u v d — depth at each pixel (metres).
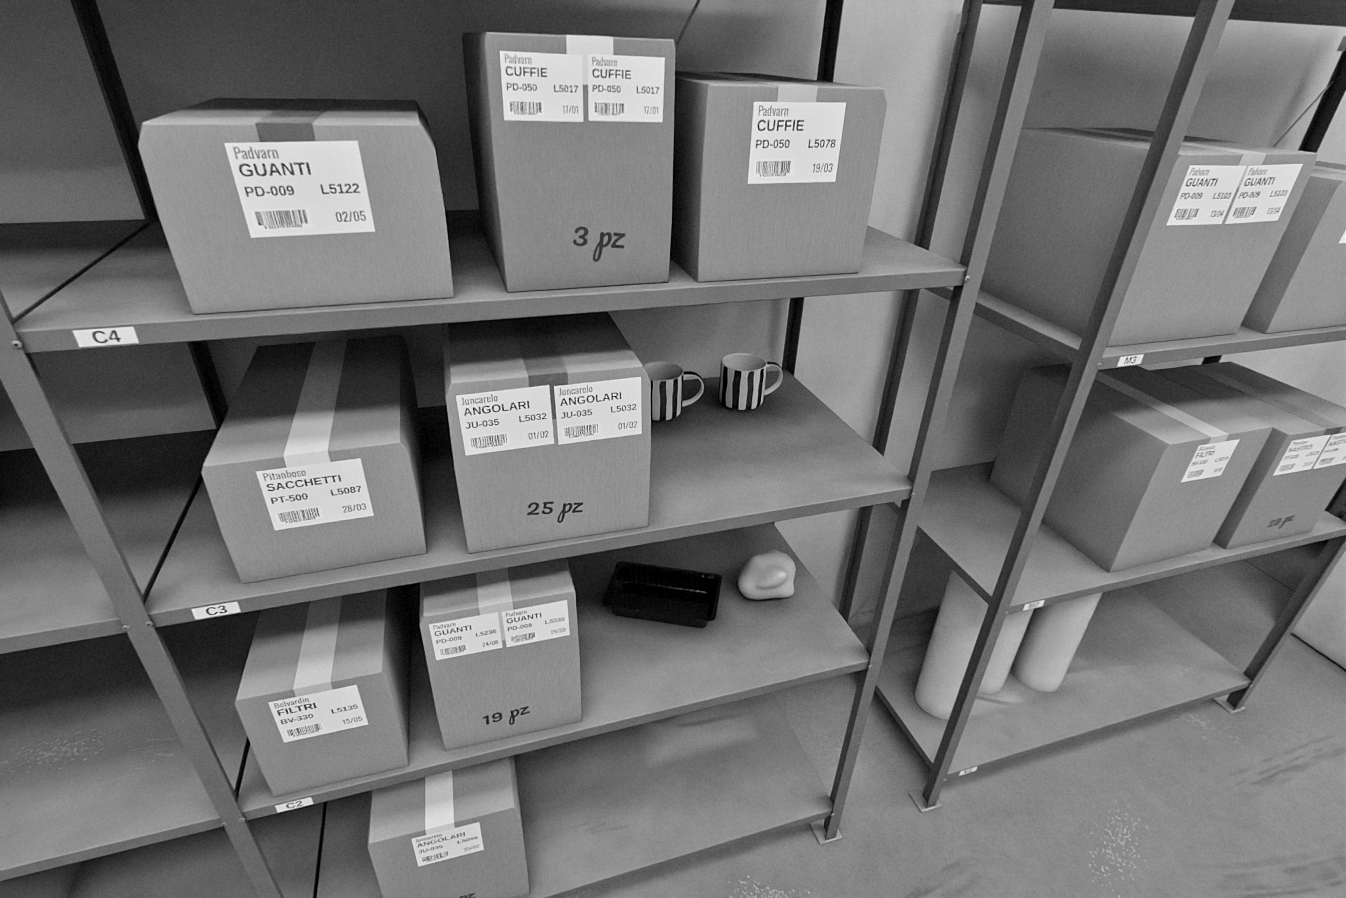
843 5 1.258
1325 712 2.026
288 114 0.719
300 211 0.692
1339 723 1.994
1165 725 1.968
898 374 1.623
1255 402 1.572
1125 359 1.147
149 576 0.898
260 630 1.068
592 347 0.938
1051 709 1.854
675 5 1.176
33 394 0.686
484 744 1.158
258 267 0.705
